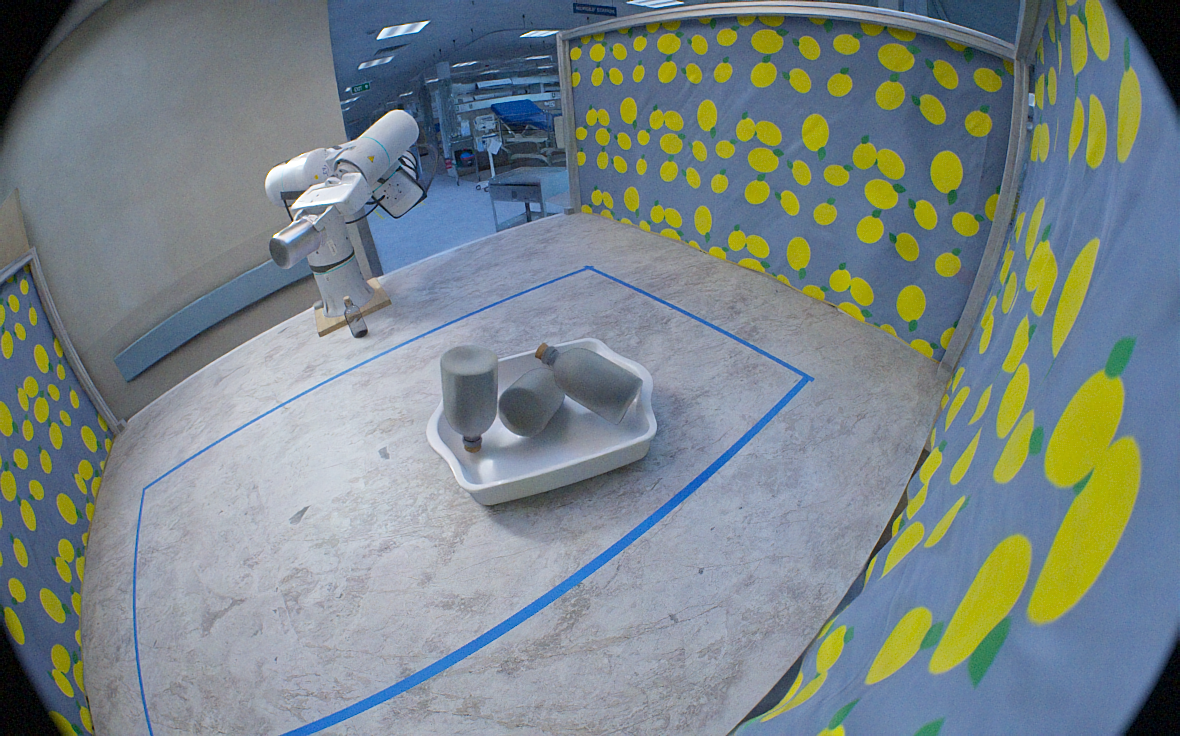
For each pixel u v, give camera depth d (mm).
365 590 386
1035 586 60
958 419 343
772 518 443
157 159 754
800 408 582
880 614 204
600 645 345
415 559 424
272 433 597
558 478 475
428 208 5292
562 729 275
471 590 396
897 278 659
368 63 4248
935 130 444
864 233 677
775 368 661
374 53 3740
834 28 472
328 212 556
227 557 390
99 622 188
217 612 317
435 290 981
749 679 298
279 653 299
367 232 1622
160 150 745
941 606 132
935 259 567
